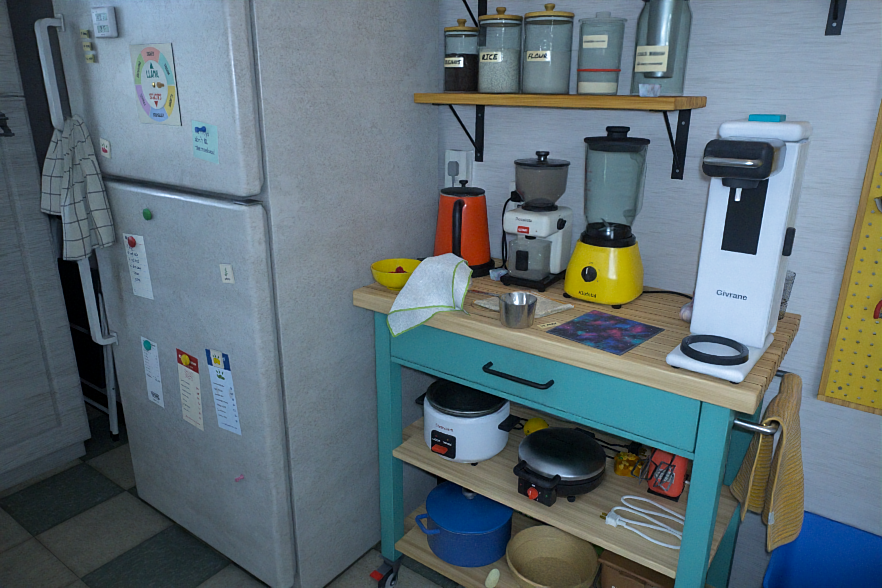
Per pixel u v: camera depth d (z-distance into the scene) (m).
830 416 1.449
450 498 1.737
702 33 1.404
